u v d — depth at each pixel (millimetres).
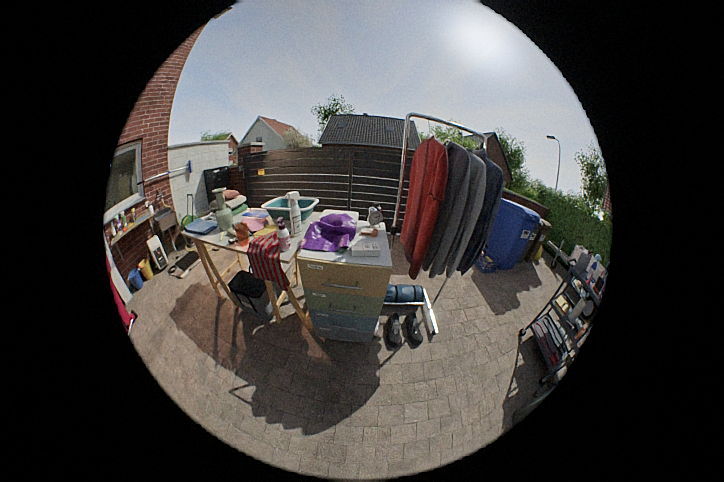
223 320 847
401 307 1285
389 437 255
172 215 1202
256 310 938
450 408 365
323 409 448
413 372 706
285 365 695
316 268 635
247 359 634
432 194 608
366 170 2264
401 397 536
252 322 943
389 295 1248
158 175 855
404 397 533
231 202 996
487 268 1731
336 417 404
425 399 490
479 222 625
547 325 469
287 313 1121
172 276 953
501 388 313
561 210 1581
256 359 664
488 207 567
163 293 668
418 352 856
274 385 528
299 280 1516
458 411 316
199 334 601
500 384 353
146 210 721
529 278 1393
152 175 739
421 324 1098
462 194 520
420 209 749
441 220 657
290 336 926
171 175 1176
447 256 763
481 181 496
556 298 456
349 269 623
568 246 1266
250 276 1107
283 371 648
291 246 730
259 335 856
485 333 871
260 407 333
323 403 490
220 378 384
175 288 842
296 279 1404
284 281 672
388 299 1235
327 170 2302
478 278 1594
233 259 1625
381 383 649
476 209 544
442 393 500
